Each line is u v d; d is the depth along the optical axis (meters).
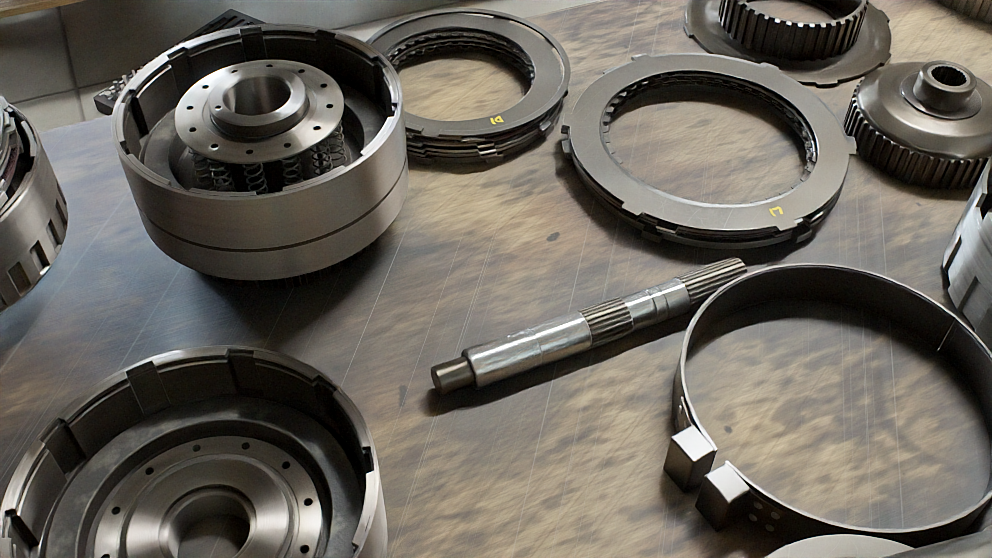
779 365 0.581
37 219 0.561
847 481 0.526
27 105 2.241
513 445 0.540
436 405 0.558
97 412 0.494
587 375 0.574
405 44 0.774
